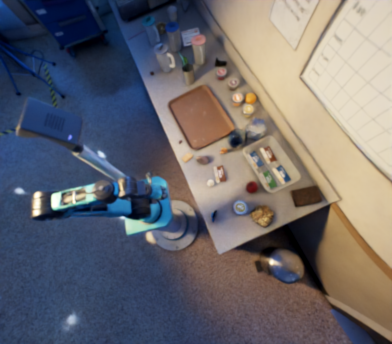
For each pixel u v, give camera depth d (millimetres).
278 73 1069
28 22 2626
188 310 1809
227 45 1452
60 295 1976
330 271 1440
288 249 1539
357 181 872
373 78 655
